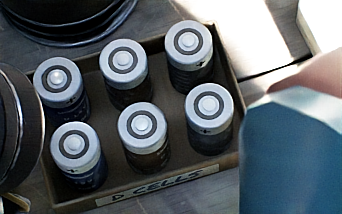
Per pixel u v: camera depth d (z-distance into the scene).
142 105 0.689
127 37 0.778
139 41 0.746
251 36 0.774
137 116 0.687
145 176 0.735
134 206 0.731
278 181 0.132
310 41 0.753
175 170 0.710
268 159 0.136
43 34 0.759
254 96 0.756
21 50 0.778
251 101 0.755
